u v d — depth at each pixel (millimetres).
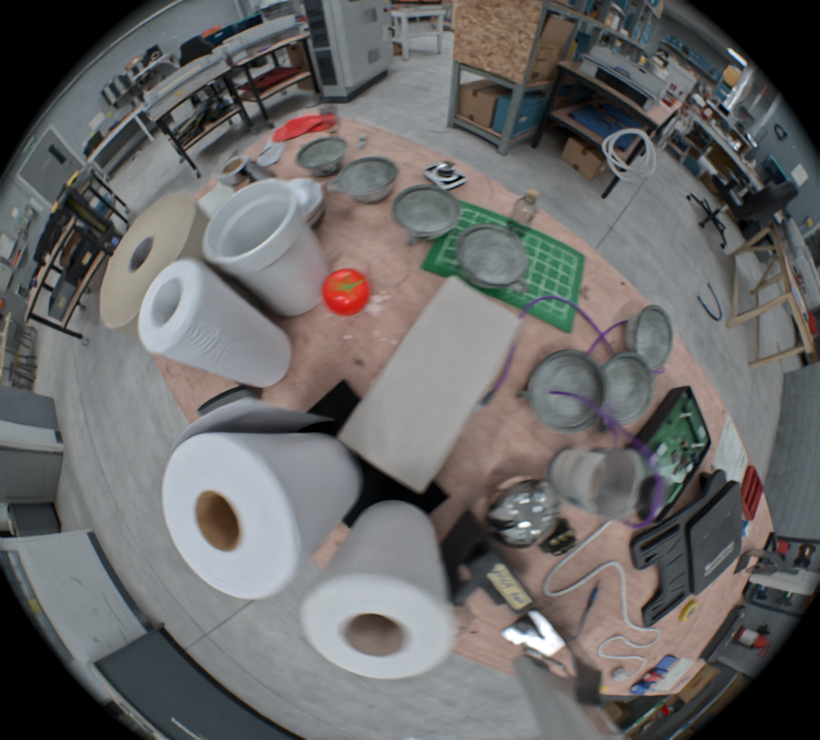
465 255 422
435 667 922
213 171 1594
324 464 254
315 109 1736
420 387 328
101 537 963
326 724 742
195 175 1506
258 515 149
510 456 381
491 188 481
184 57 966
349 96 1683
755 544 286
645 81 561
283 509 151
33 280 502
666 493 180
